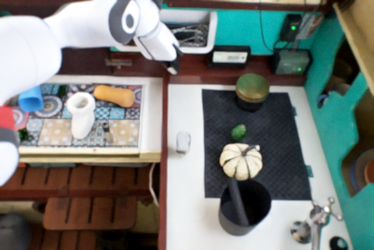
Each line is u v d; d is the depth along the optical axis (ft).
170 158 3.050
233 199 2.497
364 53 2.617
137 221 4.861
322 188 2.973
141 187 4.027
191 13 3.085
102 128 3.026
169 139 3.170
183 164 3.023
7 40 1.470
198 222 2.721
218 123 3.300
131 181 4.064
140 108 3.513
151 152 3.152
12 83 1.508
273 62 3.494
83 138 3.248
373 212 2.403
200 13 3.088
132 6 2.249
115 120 3.398
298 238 2.657
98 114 3.428
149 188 4.027
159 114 3.477
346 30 2.787
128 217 3.800
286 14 3.141
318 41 3.316
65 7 2.316
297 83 3.630
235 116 3.368
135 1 2.279
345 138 2.793
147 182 4.071
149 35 2.680
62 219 3.737
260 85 3.276
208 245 2.619
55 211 3.785
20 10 2.972
